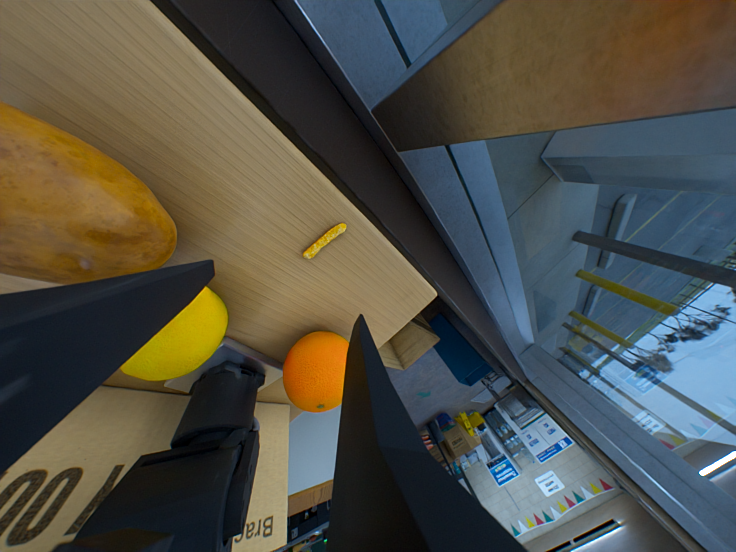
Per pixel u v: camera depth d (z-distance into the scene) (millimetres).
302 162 121
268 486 180
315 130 182
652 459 469
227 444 129
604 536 3396
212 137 98
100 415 138
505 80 66
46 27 62
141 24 70
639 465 478
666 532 2687
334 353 165
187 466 101
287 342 201
